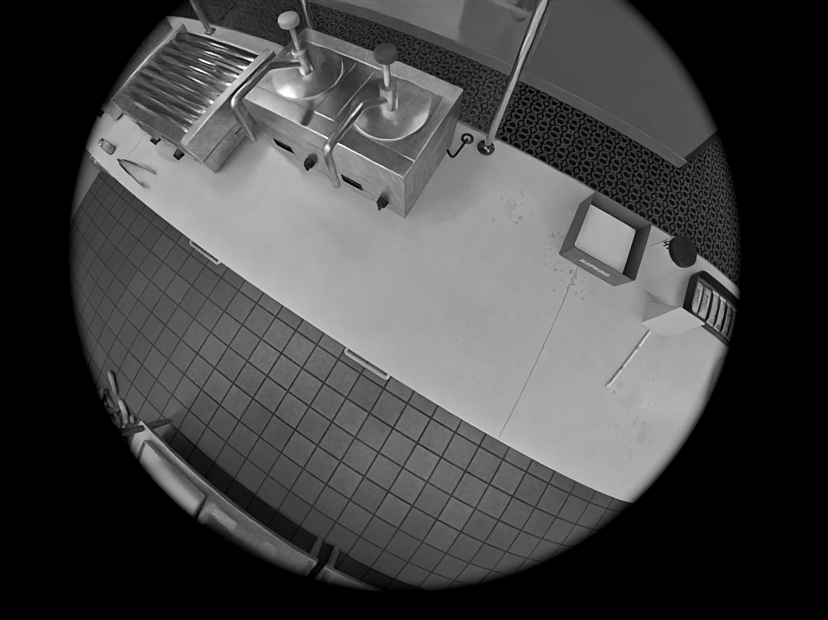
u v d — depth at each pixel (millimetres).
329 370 1628
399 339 797
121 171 962
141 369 1620
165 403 1568
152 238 1856
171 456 1268
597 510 1380
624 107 1866
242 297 1743
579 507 1395
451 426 1542
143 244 1845
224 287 1761
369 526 1400
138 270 1795
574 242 774
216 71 885
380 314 816
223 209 909
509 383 763
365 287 837
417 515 1415
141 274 1787
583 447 712
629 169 1960
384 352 788
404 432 1537
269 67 615
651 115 1785
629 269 793
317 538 1357
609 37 1530
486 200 906
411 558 1345
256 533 1175
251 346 1665
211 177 942
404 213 840
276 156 958
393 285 837
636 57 1527
